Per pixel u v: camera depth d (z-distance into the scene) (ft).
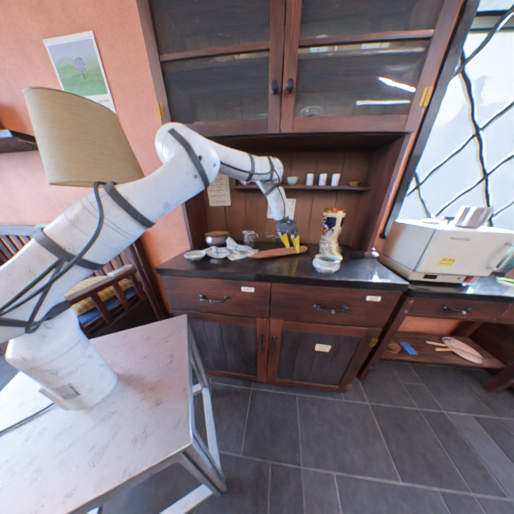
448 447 2.290
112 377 1.220
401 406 2.808
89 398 1.066
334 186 2.345
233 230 3.168
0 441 0.902
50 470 0.811
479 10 1.766
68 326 0.956
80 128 1.595
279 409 2.784
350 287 1.739
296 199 2.748
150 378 1.289
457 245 1.807
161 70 1.617
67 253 0.688
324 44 1.403
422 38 1.307
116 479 0.796
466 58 1.787
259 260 2.201
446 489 1.937
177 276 1.994
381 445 2.334
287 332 2.252
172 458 0.927
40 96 1.427
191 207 2.551
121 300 3.271
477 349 3.197
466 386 3.088
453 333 3.791
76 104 1.544
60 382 0.921
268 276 1.804
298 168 2.520
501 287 2.079
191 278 1.971
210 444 2.056
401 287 1.656
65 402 1.002
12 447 0.882
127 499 1.857
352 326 2.027
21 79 2.424
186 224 2.515
